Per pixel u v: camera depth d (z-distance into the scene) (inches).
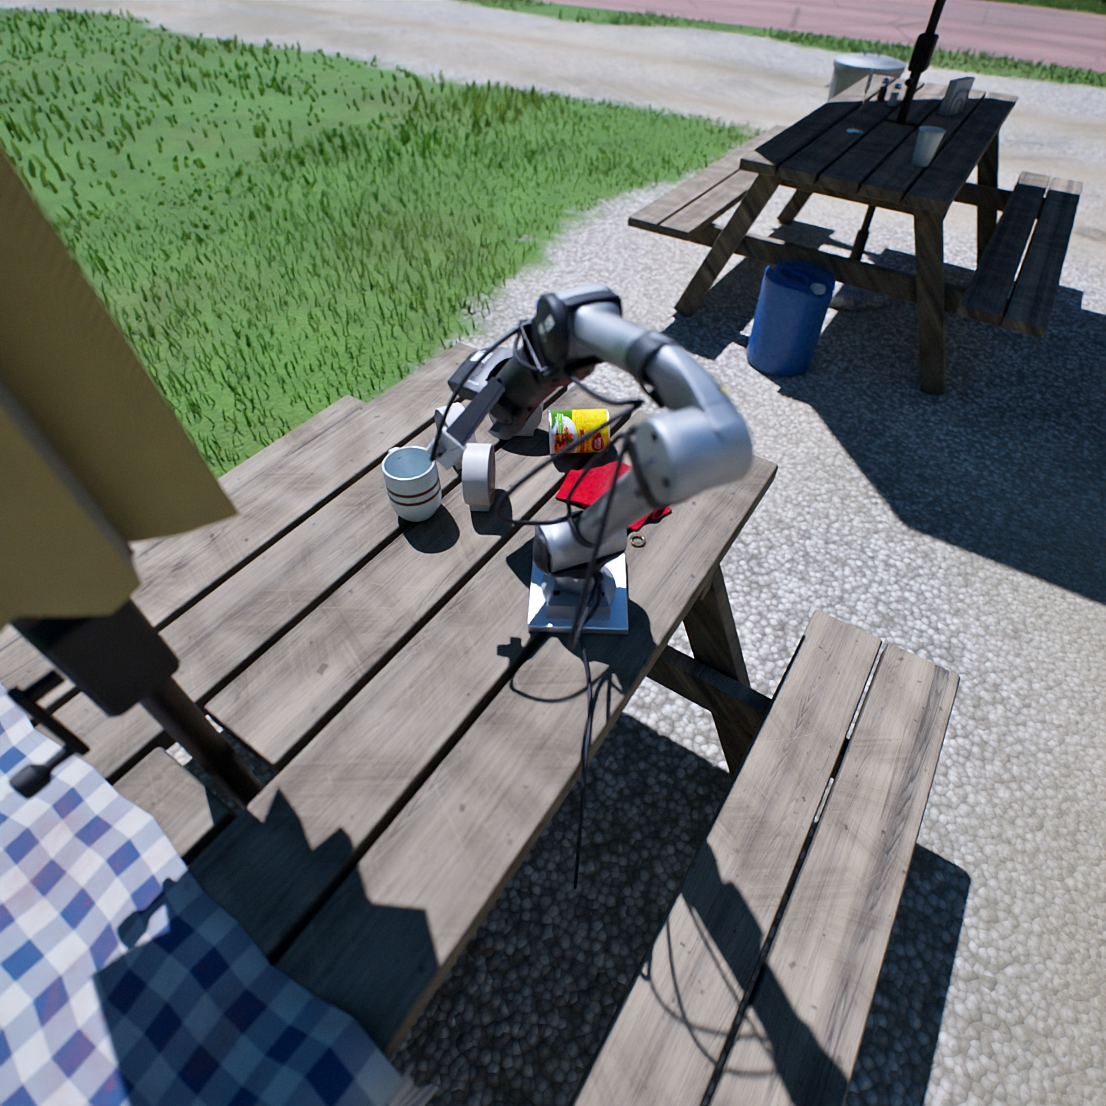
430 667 32.85
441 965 23.98
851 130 100.37
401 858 26.50
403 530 40.21
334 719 30.77
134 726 30.31
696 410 18.92
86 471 16.00
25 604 15.87
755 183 97.97
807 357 103.46
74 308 14.09
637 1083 30.58
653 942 34.78
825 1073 30.88
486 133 195.74
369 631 34.31
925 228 89.09
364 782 28.69
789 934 35.05
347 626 34.51
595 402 48.88
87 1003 22.80
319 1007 22.68
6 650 33.07
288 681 32.15
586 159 179.12
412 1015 23.09
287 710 31.05
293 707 31.17
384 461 37.73
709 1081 30.74
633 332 20.42
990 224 128.48
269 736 30.11
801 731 43.45
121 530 17.42
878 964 34.07
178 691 25.46
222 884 25.67
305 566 37.36
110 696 21.89
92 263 130.66
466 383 32.78
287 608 35.26
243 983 23.29
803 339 100.18
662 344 19.41
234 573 37.55
